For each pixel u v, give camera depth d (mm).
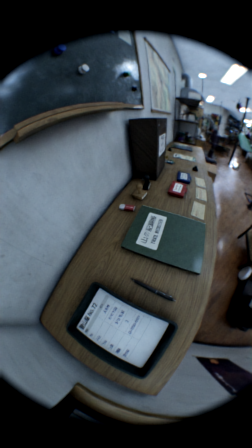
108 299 244
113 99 197
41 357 94
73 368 118
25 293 178
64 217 270
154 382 97
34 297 207
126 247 313
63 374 82
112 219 399
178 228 327
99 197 385
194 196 424
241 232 1168
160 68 225
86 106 123
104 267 302
